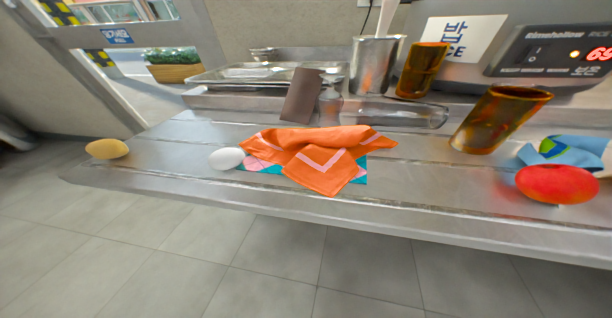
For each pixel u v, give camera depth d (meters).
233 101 0.496
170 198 0.285
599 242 0.190
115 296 0.782
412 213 0.227
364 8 0.672
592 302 0.707
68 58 1.122
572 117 0.364
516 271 0.801
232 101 0.497
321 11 0.703
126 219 1.097
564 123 0.386
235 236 0.983
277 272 0.833
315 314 0.709
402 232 0.217
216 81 0.473
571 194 0.197
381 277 0.802
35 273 0.869
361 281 0.792
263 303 0.743
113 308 0.749
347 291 0.765
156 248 0.946
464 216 0.220
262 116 0.480
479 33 0.318
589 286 0.748
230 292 0.778
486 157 0.309
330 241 0.941
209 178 0.289
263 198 0.255
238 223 1.046
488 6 0.295
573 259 0.187
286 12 0.726
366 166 0.296
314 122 0.440
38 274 0.865
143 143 0.390
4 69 1.293
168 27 0.867
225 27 0.810
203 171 0.307
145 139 0.403
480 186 0.258
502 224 0.210
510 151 0.320
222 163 0.281
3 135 1.638
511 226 0.208
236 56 0.902
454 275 0.797
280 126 0.428
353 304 0.729
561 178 0.202
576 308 0.694
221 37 0.846
